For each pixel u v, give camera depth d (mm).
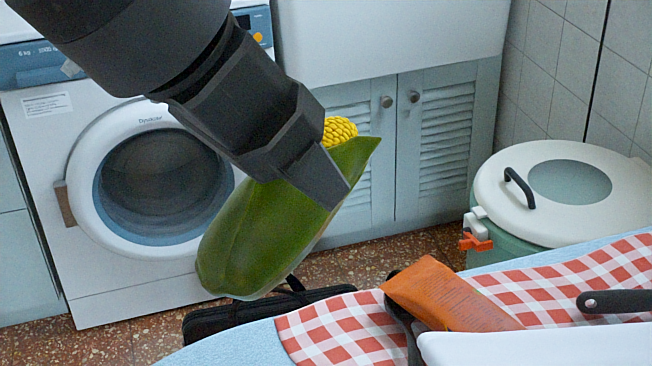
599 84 1585
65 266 1844
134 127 1635
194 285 1996
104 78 357
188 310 2035
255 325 788
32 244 1829
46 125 1625
